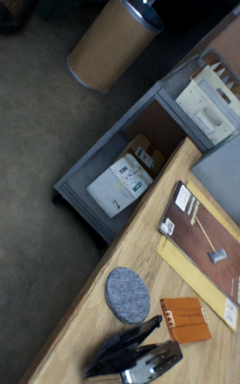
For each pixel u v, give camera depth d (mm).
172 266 655
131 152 1921
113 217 1777
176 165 898
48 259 1604
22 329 1351
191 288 662
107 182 1673
